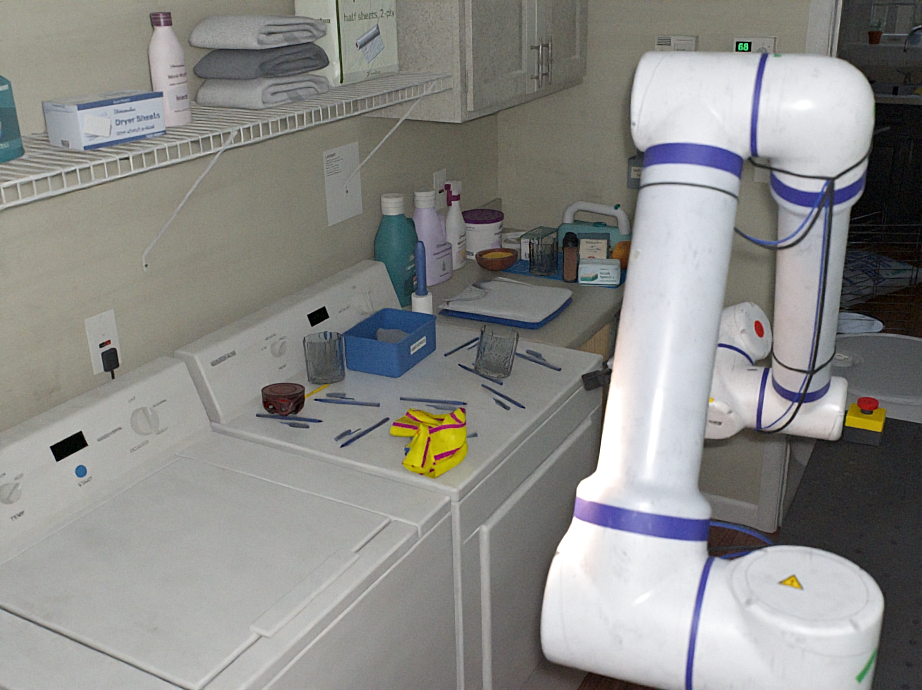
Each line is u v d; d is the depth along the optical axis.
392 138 2.713
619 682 2.602
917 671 1.362
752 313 1.648
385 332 2.312
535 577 2.107
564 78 2.846
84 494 1.709
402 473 1.797
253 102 1.881
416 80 2.255
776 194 1.226
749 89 1.125
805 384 1.470
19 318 1.769
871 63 6.314
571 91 3.071
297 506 1.692
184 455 1.881
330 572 1.498
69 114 1.534
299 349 2.200
